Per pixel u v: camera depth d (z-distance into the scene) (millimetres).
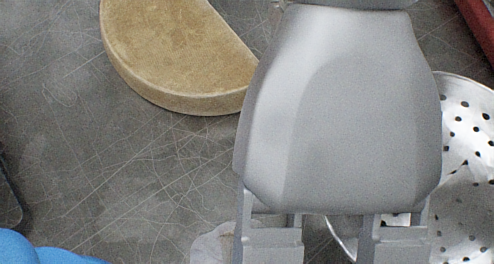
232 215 483
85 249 474
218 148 502
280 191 325
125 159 499
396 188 333
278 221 481
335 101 322
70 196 488
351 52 320
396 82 326
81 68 527
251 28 540
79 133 507
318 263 470
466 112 497
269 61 325
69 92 519
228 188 490
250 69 491
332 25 319
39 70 527
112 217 482
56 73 525
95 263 442
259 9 546
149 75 492
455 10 546
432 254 467
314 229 479
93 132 507
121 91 519
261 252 335
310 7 321
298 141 322
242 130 334
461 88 497
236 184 492
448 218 478
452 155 493
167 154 500
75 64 528
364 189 330
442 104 499
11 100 517
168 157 499
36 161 498
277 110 320
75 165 497
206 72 492
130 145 503
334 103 322
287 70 319
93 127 508
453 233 474
